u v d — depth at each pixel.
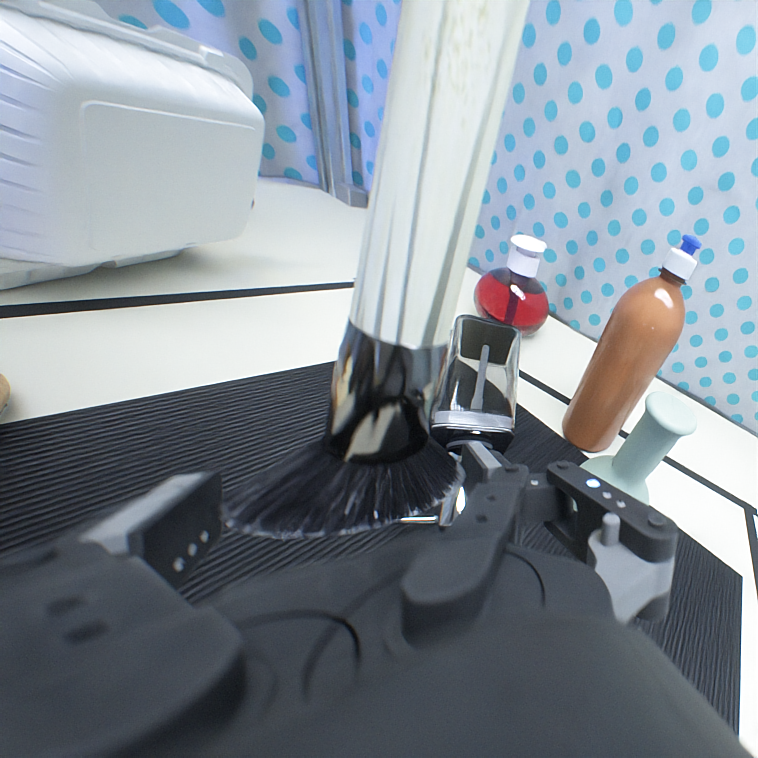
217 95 0.224
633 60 0.426
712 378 0.620
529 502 0.099
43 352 0.198
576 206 0.537
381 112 0.563
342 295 0.381
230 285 0.312
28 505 0.146
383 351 0.067
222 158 0.246
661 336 0.264
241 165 0.263
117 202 0.203
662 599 0.072
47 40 0.154
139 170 0.204
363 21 0.503
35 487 0.151
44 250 0.191
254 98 0.486
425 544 0.060
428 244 0.061
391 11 0.482
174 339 0.243
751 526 0.389
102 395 0.194
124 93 0.178
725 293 0.527
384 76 0.532
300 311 0.328
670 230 0.520
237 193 0.274
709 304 0.543
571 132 0.477
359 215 0.597
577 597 0.051
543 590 0.051
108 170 0.190
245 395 0.231
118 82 0.174
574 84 0.448
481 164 0.060
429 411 0.086
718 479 0.440
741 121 0.427
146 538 0.058
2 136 0.156
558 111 0.470
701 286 0.532
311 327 0.317
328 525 0.084
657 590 0.071
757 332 0.552
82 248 0.202
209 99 0.218
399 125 0.051
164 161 0.213
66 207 0.184
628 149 0.471
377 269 0.060
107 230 0.207
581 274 0.586
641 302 0.256
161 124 0.200
